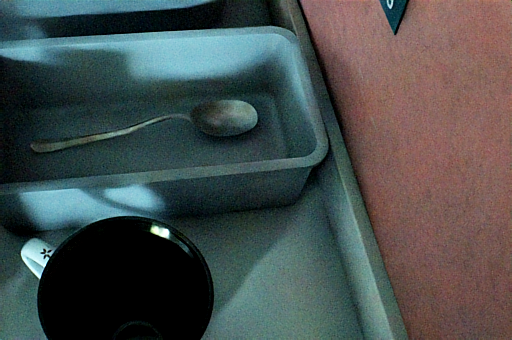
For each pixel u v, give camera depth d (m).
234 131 0.566
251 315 0.471
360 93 0.469
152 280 0.421
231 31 0.543
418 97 0.377
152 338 0.437
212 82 0.576
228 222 0.517
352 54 0.479
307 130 0.507
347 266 0.495
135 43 0.520
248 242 0.509
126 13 0.559
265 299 0.481
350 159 0.502
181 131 0.562
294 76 0.536
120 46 0.518
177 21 0.589
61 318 0.349
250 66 0.573
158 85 0.562
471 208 0.327
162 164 0.537
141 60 0.535
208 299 0.359
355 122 0.484
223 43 0.544
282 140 0.573
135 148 0.542
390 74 0.414
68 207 0.455
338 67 0.512
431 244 0.375
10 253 0.464
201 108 0.568
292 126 0.547
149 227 0.384
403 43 0.391
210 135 0.565
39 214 0.454
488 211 0.311
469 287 0.334
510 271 0.294
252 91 0.598
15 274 0.454
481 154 0.314
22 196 0.429
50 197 0.438
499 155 0.298
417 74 0.376
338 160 0.503
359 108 0.474
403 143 0.403
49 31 0.552
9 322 0.431
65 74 0.525
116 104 0.564
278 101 0.588
